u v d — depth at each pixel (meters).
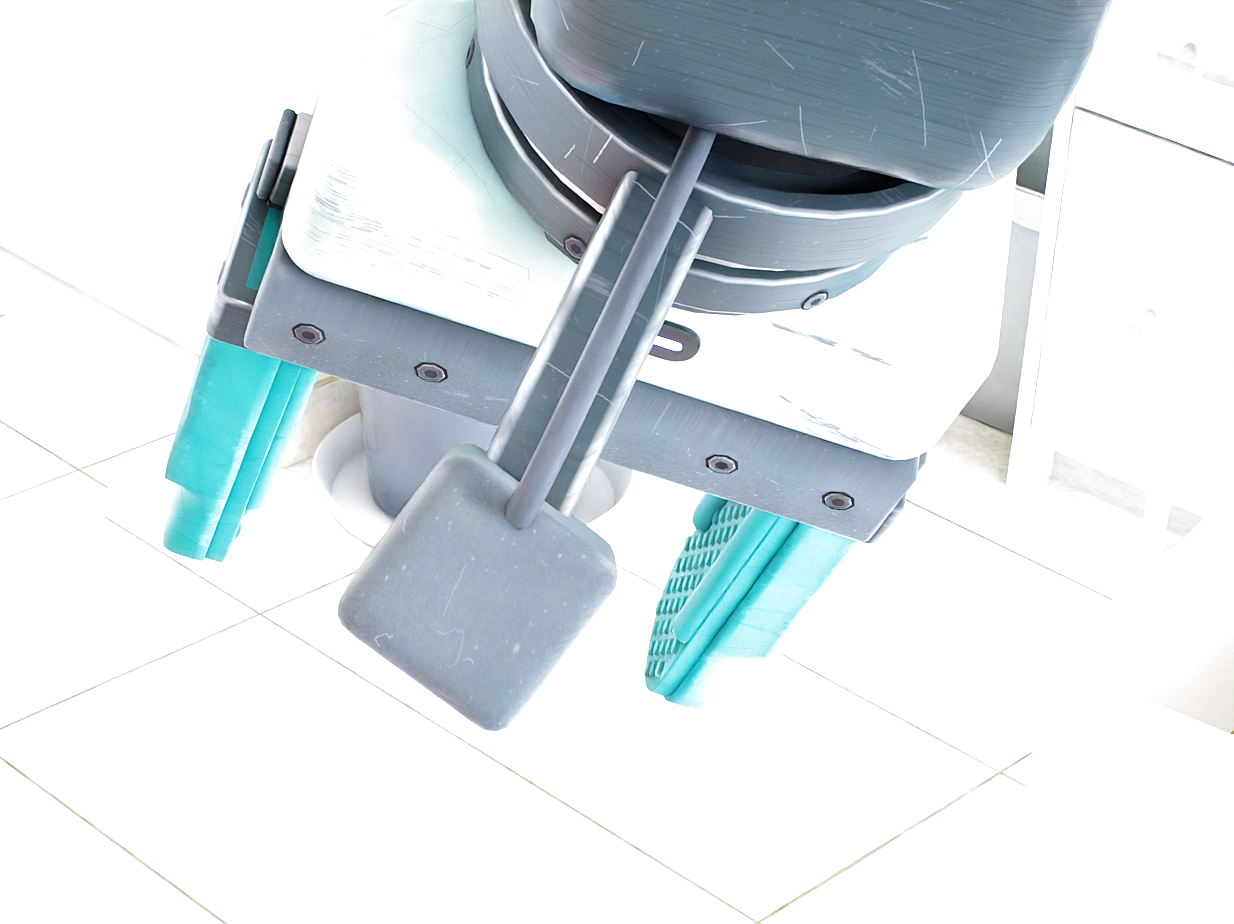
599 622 2.573
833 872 2.260
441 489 0.312
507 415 0.328
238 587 2.593
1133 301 2.649
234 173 2.687
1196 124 2.533
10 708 2.401
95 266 2.911
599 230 0.337
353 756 2.367
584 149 0.342
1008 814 2.342
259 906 2.183
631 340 0.333
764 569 0.443
